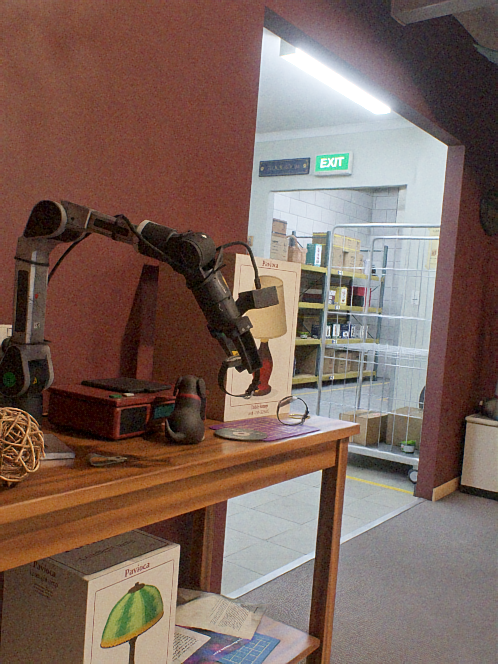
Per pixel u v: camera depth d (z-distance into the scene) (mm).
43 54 1483
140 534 1391
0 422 944
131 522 1134
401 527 3244
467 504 3725
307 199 8817
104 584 1186
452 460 3953
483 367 4264
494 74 3899
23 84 1450
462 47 3461
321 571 1728
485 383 4330
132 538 1365
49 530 996
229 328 1085
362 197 10039
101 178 1646
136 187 1742
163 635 1334
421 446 3777
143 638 1285
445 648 2105
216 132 1974
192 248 1058
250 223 6381
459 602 2449
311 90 4863
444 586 2582
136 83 1708
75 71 1555
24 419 975
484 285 4122
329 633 1747
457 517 3473
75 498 991
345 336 8996
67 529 1024
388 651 2060
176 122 1837
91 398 1337
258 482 1431
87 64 1580
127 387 1416
